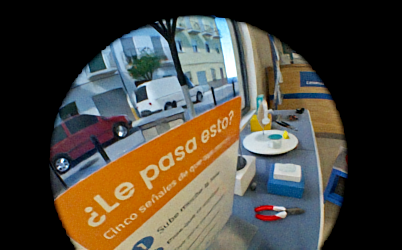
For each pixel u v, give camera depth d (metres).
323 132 1.697
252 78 1.371
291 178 0.464
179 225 0.218
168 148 0.144
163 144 0.137
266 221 0.430
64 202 0.081
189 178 0.195
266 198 0.508
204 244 0.373
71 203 0.086
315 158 0.613
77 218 0.092
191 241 0.289
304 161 0.620
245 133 1.072
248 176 0.567
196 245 0.318
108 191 0.108
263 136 0.838
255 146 0.759
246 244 0.386
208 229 0.347
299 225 0.382
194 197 0.226
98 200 0.103
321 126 1.656
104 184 0.103
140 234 0.156
